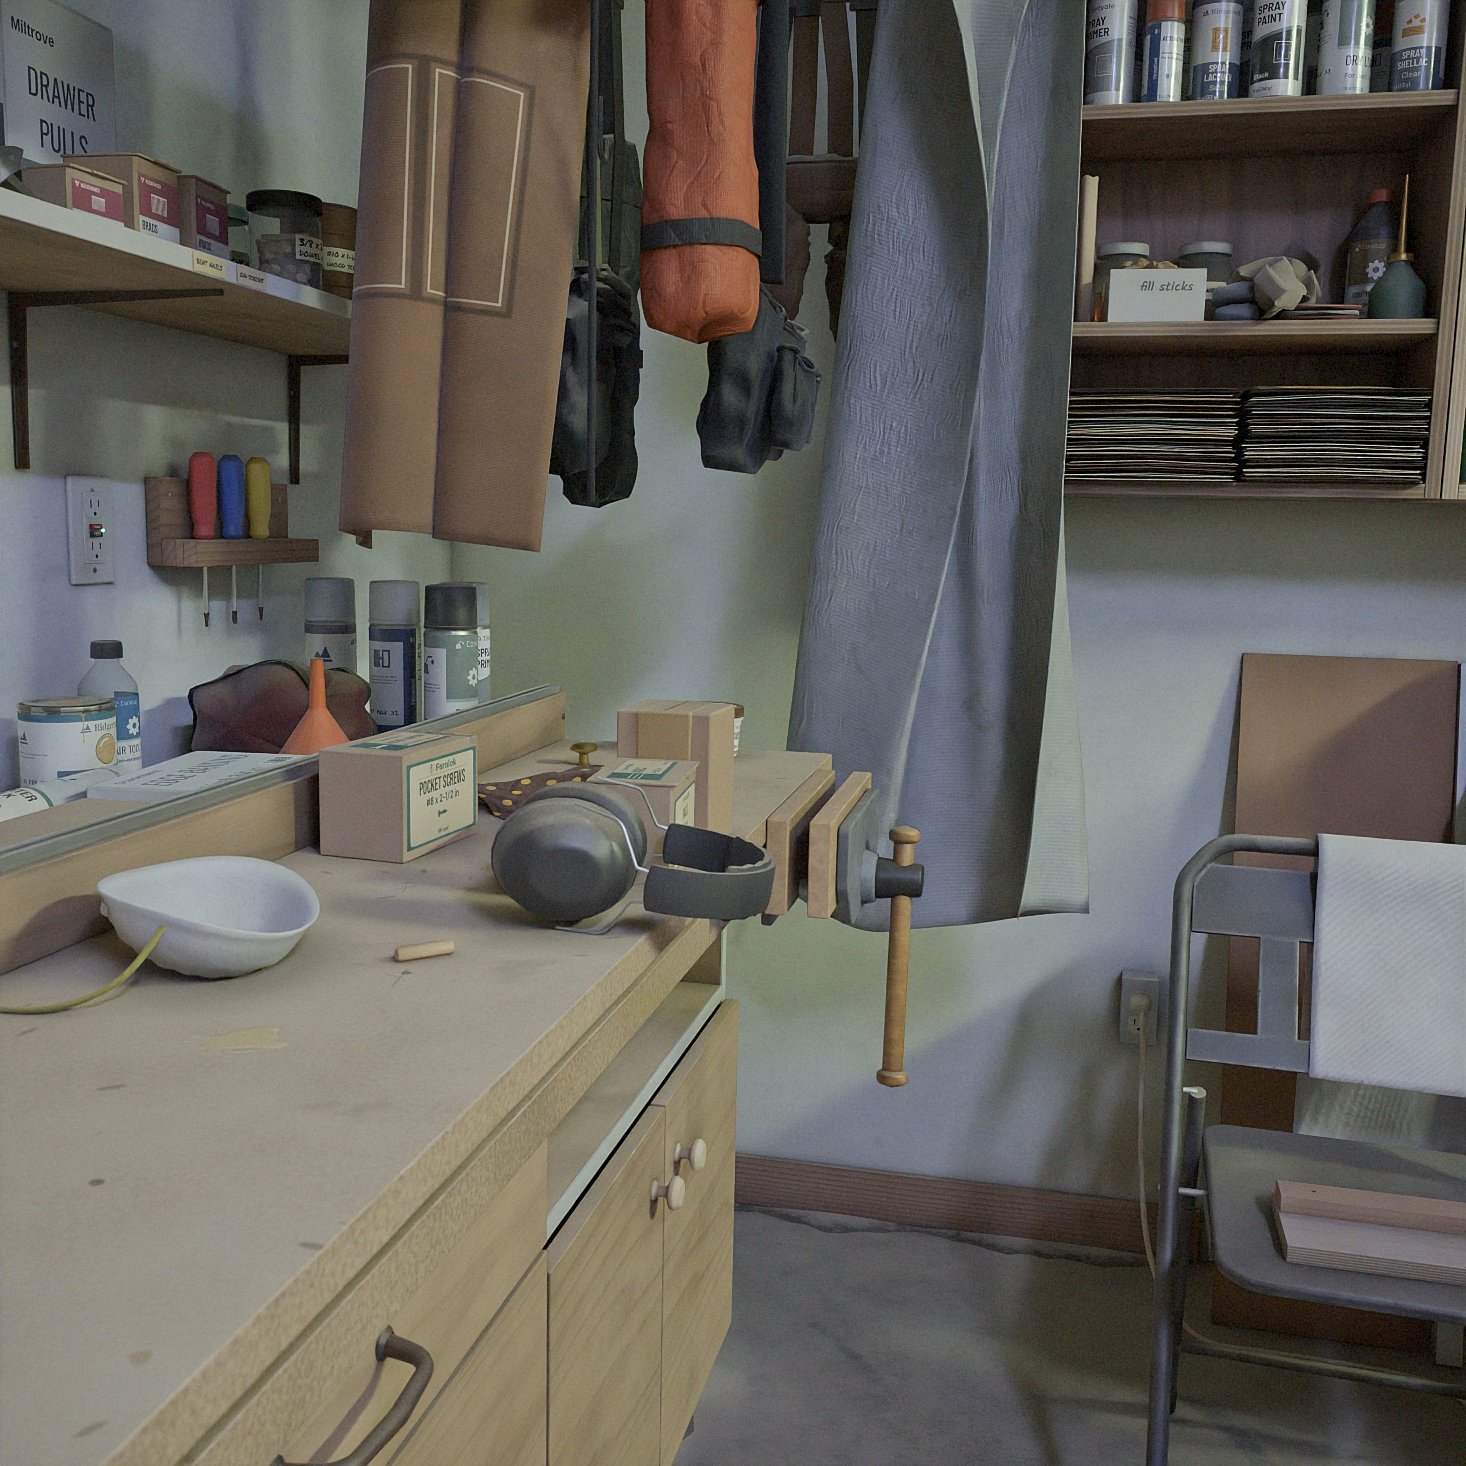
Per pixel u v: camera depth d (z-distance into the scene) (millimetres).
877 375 1846
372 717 1731
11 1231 570
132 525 1621
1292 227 2099
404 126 1230
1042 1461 1822
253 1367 514
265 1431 624
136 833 1005
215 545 1670
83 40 1382
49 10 1334
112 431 1579
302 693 1577
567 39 1270
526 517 1272
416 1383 828
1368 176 2067
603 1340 1342
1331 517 2143
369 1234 599
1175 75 1907
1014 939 2334
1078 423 1955
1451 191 1830
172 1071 736
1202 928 1727
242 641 1853
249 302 1452
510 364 1264
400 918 1025
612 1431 1388
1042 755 1818
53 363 1482
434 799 1225
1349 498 1935
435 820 1229
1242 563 2180
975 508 1856
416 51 1227
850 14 2206
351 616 1857
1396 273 1895
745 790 1541
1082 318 1991
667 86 1300
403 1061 756
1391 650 2148
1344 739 2152
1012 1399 1950
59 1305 518
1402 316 1887
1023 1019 2348
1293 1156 1685
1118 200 2148
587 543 2412
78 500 1521
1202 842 2247
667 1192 1472
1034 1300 2201
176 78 1657
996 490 1866
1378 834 2134
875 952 2390
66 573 1518
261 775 1181
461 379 1266
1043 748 1817
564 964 927
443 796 1239
